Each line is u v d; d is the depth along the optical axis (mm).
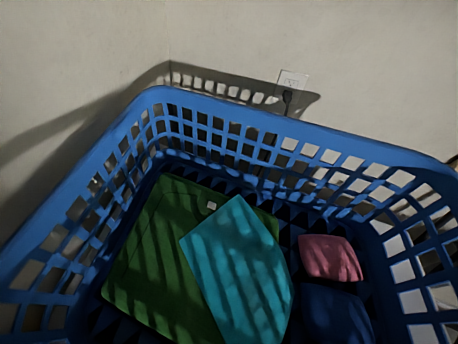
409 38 438
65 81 337
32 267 358
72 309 348
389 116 552
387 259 397
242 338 313
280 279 371
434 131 532
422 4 400
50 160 344
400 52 459
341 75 535
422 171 353
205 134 889
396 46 455
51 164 347
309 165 441
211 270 373
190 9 579
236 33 571
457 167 547
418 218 362
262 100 673
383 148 363
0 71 248
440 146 550
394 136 580
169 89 476
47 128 325
